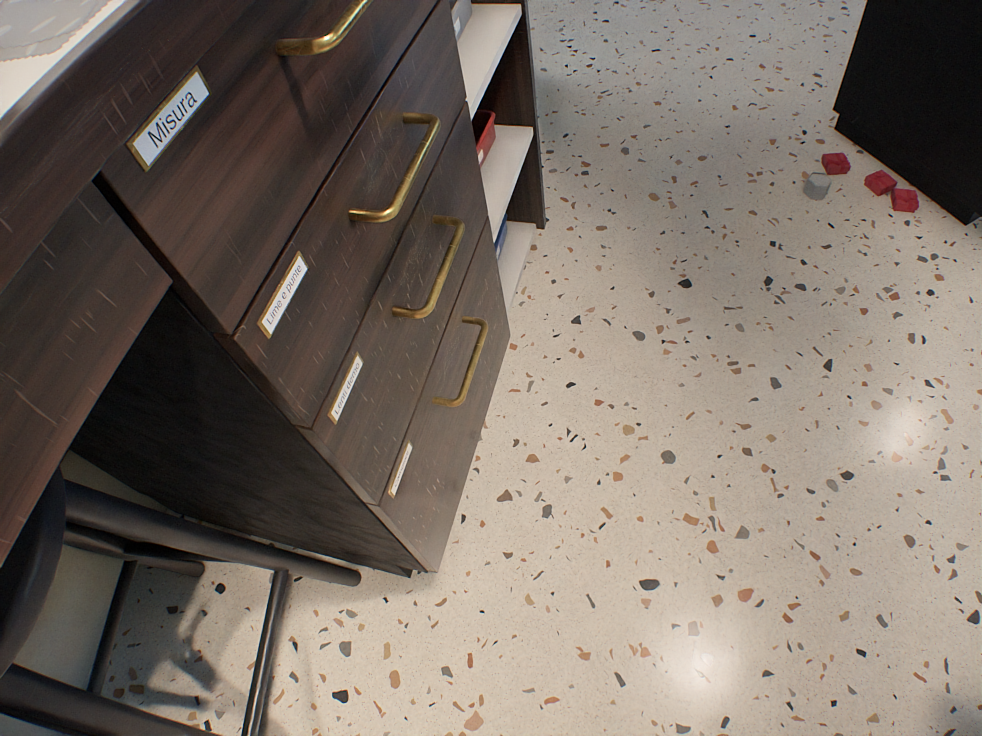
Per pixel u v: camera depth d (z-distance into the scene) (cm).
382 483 63.5
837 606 87.6
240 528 102.9
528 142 103.3
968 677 79.0
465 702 87.5
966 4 97.4
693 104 156.1
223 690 92.0
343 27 36.2
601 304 124.1
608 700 85.2
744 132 147.8
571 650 89.6
